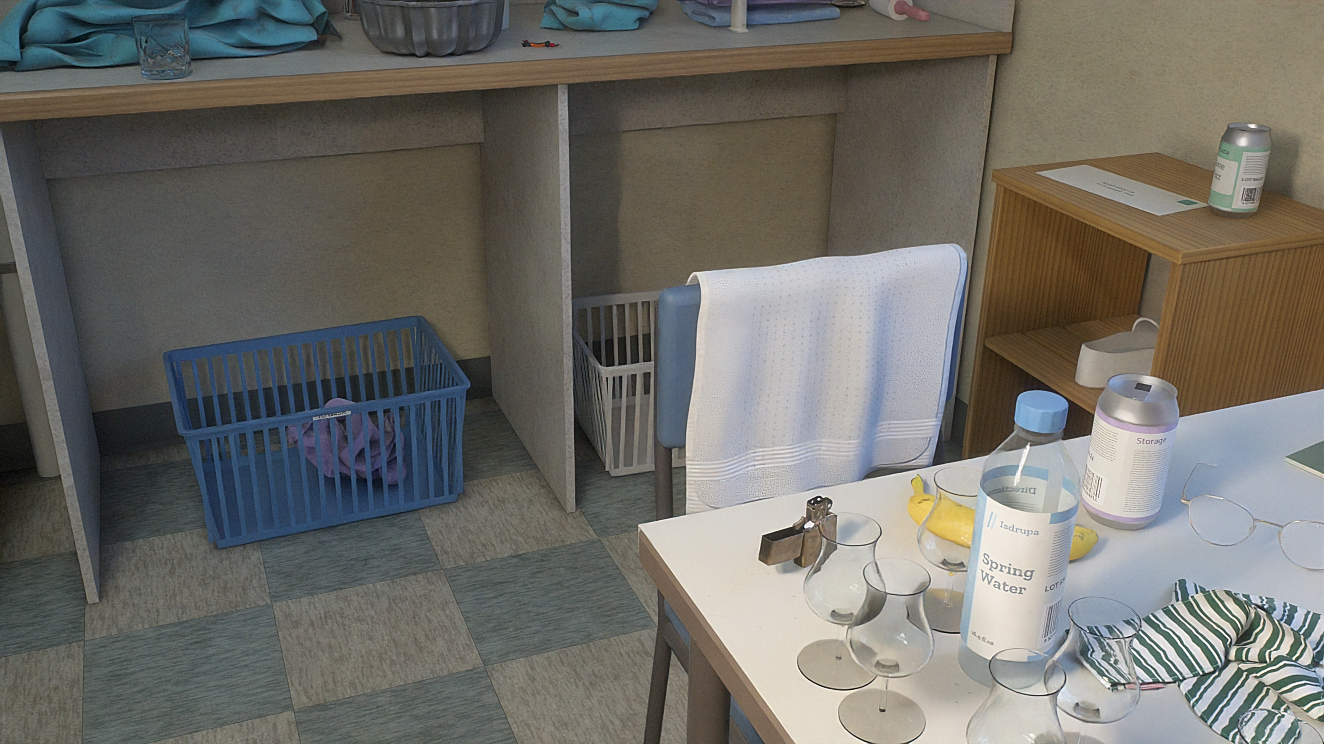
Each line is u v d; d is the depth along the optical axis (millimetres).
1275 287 1731
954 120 2609
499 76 2082
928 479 1150
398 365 2891
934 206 2723
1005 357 2040
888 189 2886
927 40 2358
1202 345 1722
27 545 2390
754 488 1451
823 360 1427
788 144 3042
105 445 2708
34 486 2590
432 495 2523
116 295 2596
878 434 1503
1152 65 2110
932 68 2655
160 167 2492
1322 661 909
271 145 2554
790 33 2378
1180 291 1666
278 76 1964
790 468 1446
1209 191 1883
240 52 2081
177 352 2556
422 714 1969
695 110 2872
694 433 1399
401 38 2081
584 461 2719
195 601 2233
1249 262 1693
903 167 2814
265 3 2128
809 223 3153
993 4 2433
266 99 1960
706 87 2860
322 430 2521
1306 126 1845
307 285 2737
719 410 1388
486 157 2719
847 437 1460
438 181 2755
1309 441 1228
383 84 2017
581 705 1993
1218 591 931
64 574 2304
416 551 2389
